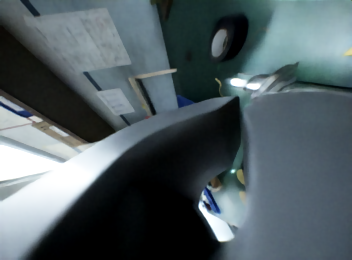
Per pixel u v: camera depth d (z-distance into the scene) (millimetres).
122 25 369
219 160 58
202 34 173
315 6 62
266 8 84
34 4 303
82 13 331
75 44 379
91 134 489
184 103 476
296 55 78
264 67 102
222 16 125
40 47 368
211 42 136
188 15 191
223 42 137
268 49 93
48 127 398
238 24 99
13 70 294
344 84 63
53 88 391
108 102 570
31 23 325
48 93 366
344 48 59
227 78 156
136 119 702
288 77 73
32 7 306
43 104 336
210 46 141
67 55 397
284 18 77
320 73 70
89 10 330
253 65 111
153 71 502
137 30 387
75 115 442
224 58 127
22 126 571
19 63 315
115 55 426
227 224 3346
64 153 801
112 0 326
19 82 297
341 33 58
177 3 212
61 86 429
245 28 101
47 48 373
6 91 262
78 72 443
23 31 334
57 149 753
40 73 365
